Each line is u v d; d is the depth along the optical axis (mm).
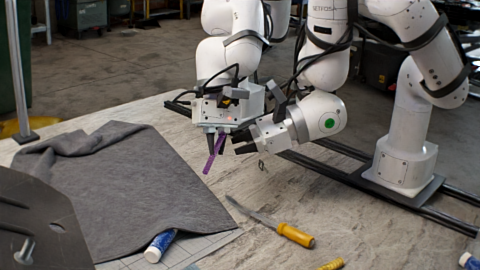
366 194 959
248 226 837
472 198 920
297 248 782
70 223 313
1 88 2922
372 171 977
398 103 896
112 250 739
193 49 4988
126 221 819
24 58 2980
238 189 958
